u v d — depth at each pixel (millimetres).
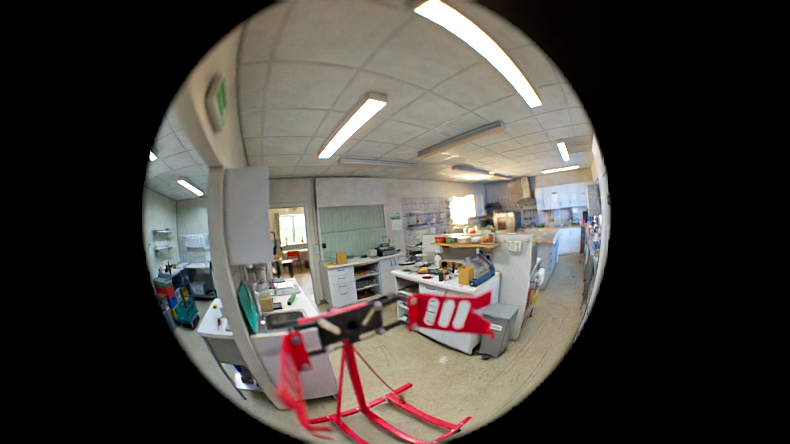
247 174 1121
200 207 3742
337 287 3609
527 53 566
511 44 568
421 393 1285
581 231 3212
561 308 1690
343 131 1937
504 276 1953
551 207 4497
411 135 2380
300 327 802
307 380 1166
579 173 3407
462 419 718
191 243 3290
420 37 759
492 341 1575
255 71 820
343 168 3712
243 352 911
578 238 3324
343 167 3642
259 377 916
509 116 1649
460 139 2355
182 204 3372
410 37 767
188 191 2905
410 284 3044
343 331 939
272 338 1103
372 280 4109
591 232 2233
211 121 585
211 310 1258
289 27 544
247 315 1115
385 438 663
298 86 1153
